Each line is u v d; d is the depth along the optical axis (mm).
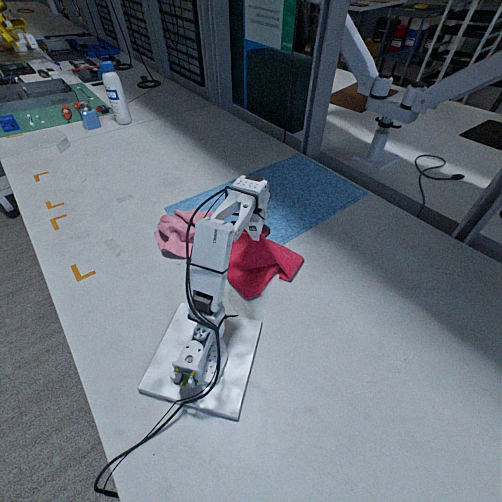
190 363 440
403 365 530
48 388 1276
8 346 1408
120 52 2050
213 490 407
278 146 1112
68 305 613
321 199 872
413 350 550
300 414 473
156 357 521
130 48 2056
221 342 527
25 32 2151
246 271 675
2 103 1257
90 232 770
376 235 771
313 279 667
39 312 1537
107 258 706
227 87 1334
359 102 1430
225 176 963
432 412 478
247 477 417
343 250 731
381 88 888
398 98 1477
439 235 773
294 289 647
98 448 1126
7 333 1455
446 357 542
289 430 457
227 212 475
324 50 825
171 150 1084
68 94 1369
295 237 762
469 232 763
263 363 531
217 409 463
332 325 586
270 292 641
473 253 728
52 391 1267
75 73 1652
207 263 422
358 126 1244
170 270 682
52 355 1377
